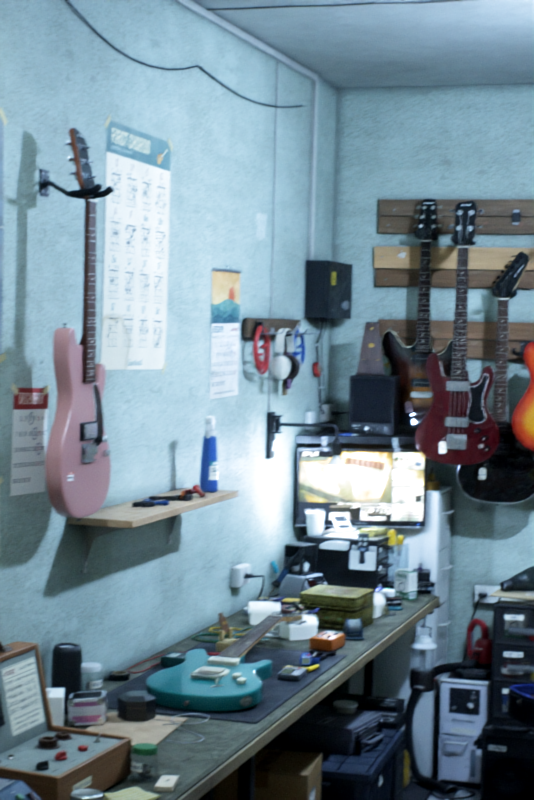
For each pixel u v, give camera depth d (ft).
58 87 13.615
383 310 22.187
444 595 21.652
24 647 11.862
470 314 21.824
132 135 15.202
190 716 13.683
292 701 14.359
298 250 20.731
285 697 14.460
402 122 22.009
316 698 14.767
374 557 19.572
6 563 13.018
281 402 20.262
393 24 17.528
